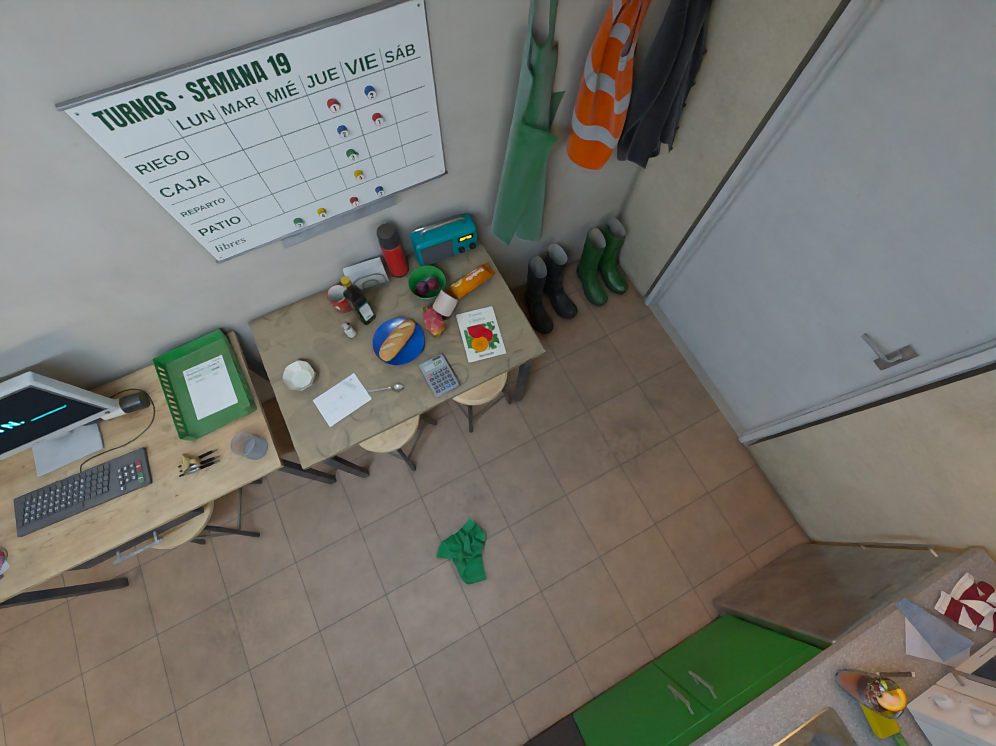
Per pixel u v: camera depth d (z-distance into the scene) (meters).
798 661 1.438
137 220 1.214
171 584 2.144
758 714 1.264
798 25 1.292
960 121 1.109
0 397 1.260
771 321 1.943
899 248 1.359
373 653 2.069
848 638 1.348
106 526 1.536
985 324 1.247
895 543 1.639
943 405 1.390
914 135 1.205
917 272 1.343
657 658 2.088
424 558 2.206
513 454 2.381
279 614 2.113
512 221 1.880
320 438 1.640
